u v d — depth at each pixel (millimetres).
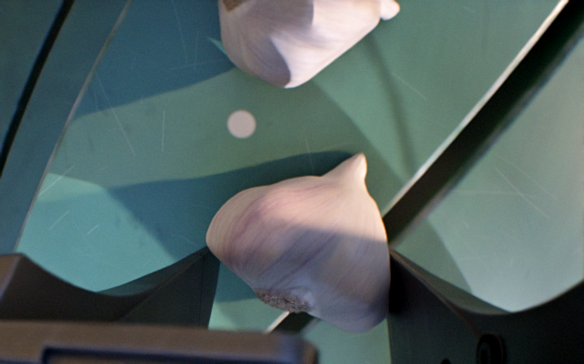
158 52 125
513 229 115
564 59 67
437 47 90
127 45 126
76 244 190
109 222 177
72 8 329
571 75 68
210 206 159
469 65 88
